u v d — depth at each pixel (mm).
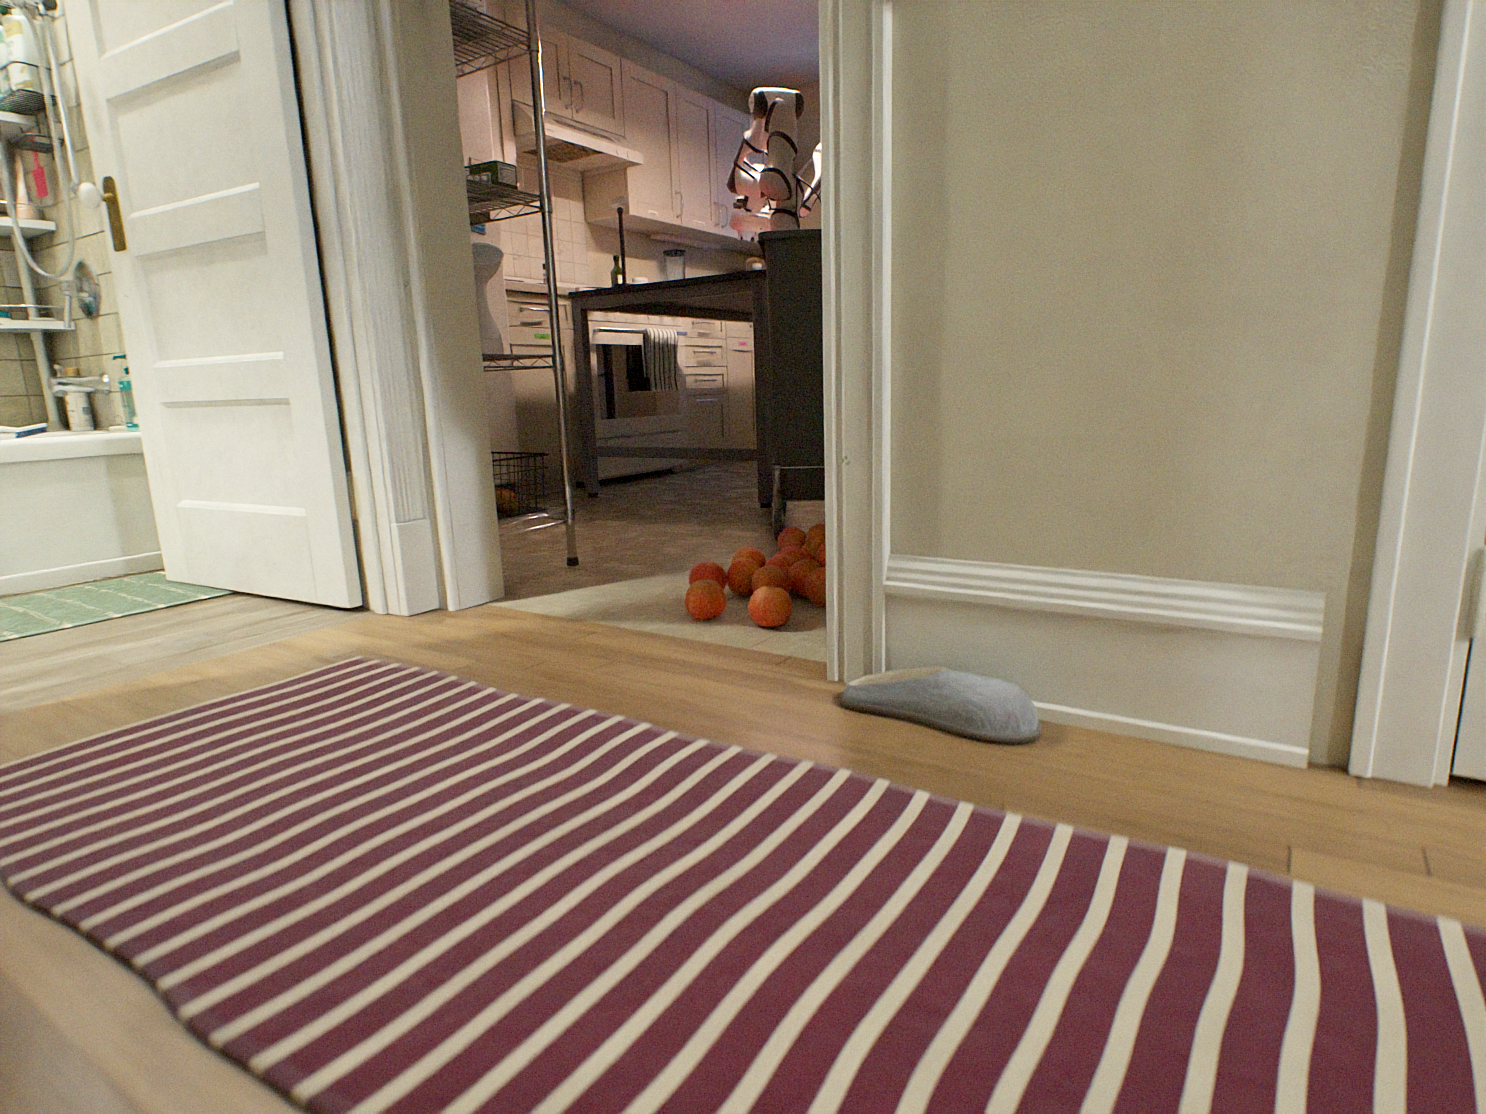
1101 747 1056
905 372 1181
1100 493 1070
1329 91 873
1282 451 955
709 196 5077
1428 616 898
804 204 3976
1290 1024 594
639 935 713
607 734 1119
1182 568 1035
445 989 653
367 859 844
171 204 1865
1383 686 932
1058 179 1028
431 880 804
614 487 4011
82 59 1908
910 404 1186
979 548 1171
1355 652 954
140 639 1682
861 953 682
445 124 1697
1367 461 914
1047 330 1068
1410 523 892
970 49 1055
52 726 1238
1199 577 1027
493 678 1384
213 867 834
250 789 1004
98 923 747
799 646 1500
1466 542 870
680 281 3183
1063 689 1127
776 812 907
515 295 3546
